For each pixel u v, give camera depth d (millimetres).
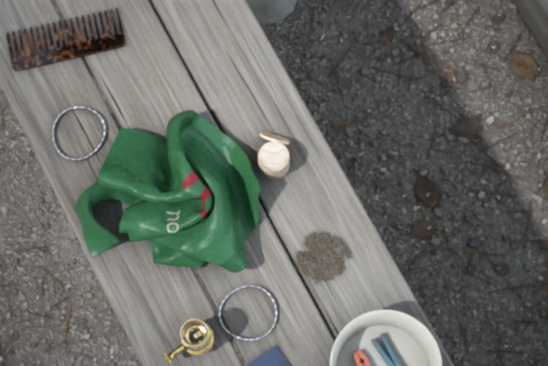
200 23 1632
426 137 2058
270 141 1593
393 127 2063
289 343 1531
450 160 2048
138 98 1609
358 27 2106
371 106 2072
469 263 2003
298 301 1543
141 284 1551
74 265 2016
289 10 2113
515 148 2051
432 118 2066
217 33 1629
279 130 1596
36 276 2013
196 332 1491
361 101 2075
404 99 2074
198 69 1617
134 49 1626
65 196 1580
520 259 2007
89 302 2001
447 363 1522
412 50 2095
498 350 1970
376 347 1514
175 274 1553
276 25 2108
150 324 1539
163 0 1641
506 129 2059
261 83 1611
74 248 2023
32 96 1612
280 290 1547
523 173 2037
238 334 1535
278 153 1548
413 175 2043
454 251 2012
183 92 1610
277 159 1546
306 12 2114
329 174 1581
